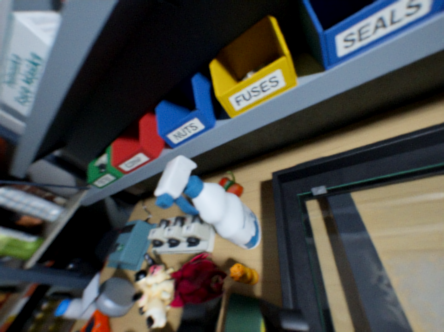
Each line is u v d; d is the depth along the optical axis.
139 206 0.807
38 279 0.509
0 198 0.615
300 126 0.434
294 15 0.238
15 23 0.186
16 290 1.147
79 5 0.146
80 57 0.184
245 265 0.326
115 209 1.122
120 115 0.454
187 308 0.118
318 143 0.412
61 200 0.915
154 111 0.359
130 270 0.528
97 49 0.236
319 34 0.153
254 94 0.208
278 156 0.467
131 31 0.277
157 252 0.475
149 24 0.282
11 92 0.262
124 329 0.391
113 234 1.172
